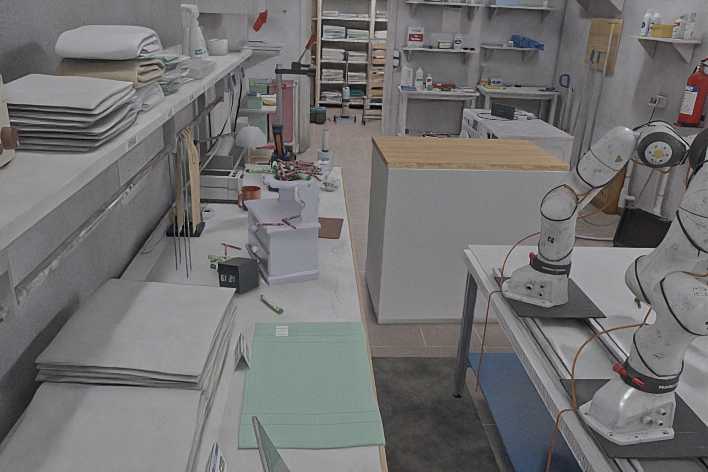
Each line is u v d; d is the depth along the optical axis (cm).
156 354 124.1
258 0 342.8
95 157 90.2
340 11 1028.3
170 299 146.7
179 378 120.1
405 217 323.1
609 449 133.6
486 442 254.8
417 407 274.8
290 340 155.7
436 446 251.0
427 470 237.7
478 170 317.6
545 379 166.5
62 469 97.8
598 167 178.8
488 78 711.1
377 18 997.6
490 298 214.8
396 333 337.0
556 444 221.8
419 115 722.8
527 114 545.4
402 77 688.5
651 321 200.7
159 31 234.3
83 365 118.9
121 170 190.7
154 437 107.1
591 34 616.5
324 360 147.7
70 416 109.7
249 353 148.4
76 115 91.6
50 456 100.1
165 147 148.3
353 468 114.3
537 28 693.0
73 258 154.7
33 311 133.1
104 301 142.8
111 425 108.8
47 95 95.0
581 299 203.4
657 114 497.5
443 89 676.3
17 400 126.7
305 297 179.5
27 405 131.2
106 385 119.7
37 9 132.0
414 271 336.0
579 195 185.2
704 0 440.1
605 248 261.9
